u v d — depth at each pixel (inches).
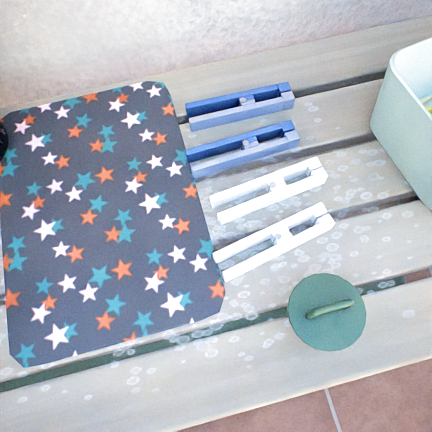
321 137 16.43
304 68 17.81
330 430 28.16
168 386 12.99
